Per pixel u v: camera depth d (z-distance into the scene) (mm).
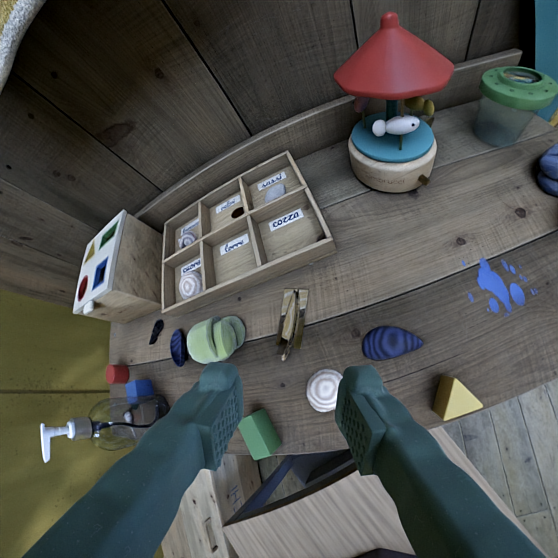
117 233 283
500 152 183
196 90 210
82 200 303
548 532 265
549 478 329
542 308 126
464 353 155
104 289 246
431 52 100
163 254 338
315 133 282
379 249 227
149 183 325
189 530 487
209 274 292
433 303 184
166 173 318
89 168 256
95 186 290
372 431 52
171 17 127
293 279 260
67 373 599
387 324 199
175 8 120
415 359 176
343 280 234
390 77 116
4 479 279
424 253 202
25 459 348
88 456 524
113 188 308
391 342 181
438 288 186
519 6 102
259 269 244
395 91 118
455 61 180
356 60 129
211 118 252
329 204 274
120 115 206
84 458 508
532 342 124
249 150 294
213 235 302
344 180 275
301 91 236
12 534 230
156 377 304
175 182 340
